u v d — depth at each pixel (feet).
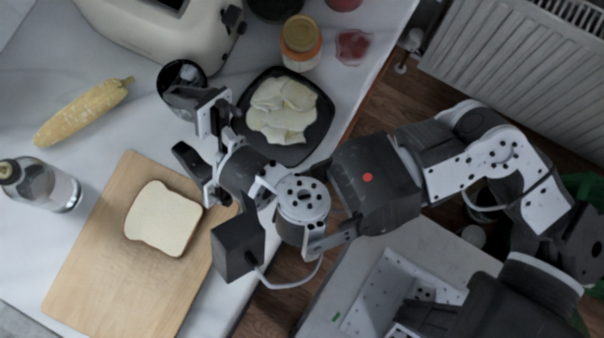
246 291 3.421
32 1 3.690
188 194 3.450
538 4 4.332
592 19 4.314
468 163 2.118
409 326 4.033
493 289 2.438
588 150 5.921
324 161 2.220
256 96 3.576
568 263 2.459
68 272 3.361
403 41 6.701
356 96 3.639
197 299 3.406
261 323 6.276
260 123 3.548
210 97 2.120
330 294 4.823
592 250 2.570
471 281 2.815
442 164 2.089
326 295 4.822
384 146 2.188
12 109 3.600
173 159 3.554
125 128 3.586
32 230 3.467
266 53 3.683
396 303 4.784
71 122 3.452
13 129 3.577
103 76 3.644
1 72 3.642
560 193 2.351
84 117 3.471
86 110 3.461
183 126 3.592
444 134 2.162
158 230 3.368
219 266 2.092
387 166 2.140
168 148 3.566
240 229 2.002
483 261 4.885
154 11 3.060
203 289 3.416
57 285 3.347
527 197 2.311
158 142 3.572
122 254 3.383
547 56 4.812
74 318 3.315
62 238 3.461
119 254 3.383
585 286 5.867
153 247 3.350
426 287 4.784
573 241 2.413
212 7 3.095
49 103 3.609
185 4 3.066
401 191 2.074
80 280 3.354
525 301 2.364
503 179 2.382
